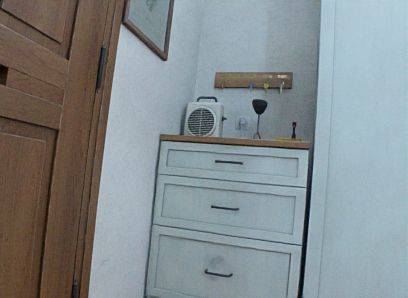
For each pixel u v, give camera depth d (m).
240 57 2.056
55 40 0.943
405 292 1.253
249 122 1.984
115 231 1.316
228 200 1.515
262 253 1.442
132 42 1.345
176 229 1.566
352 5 1.447
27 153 0.871
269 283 1.418
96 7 1.101
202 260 1.518
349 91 1.410
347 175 1.374
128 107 1.353
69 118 1.017
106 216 1.248
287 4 2.005
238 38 2.075
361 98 1.392
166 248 1.577
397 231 1.290
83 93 1.074
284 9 2.007
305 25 1.957
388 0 1.401
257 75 1.992
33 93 0.871
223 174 1.529
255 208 1.475
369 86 1.388
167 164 1.626
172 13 1.660
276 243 1.423
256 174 1.484
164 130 1.711
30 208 0.891
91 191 1.138
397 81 1.355
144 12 1.409
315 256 1.368
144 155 1.517
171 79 1.753
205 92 2.099
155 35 1.526
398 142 1.328
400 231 1.287
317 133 1.424
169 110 1.755
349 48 1.430
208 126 1.831
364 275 1.308
